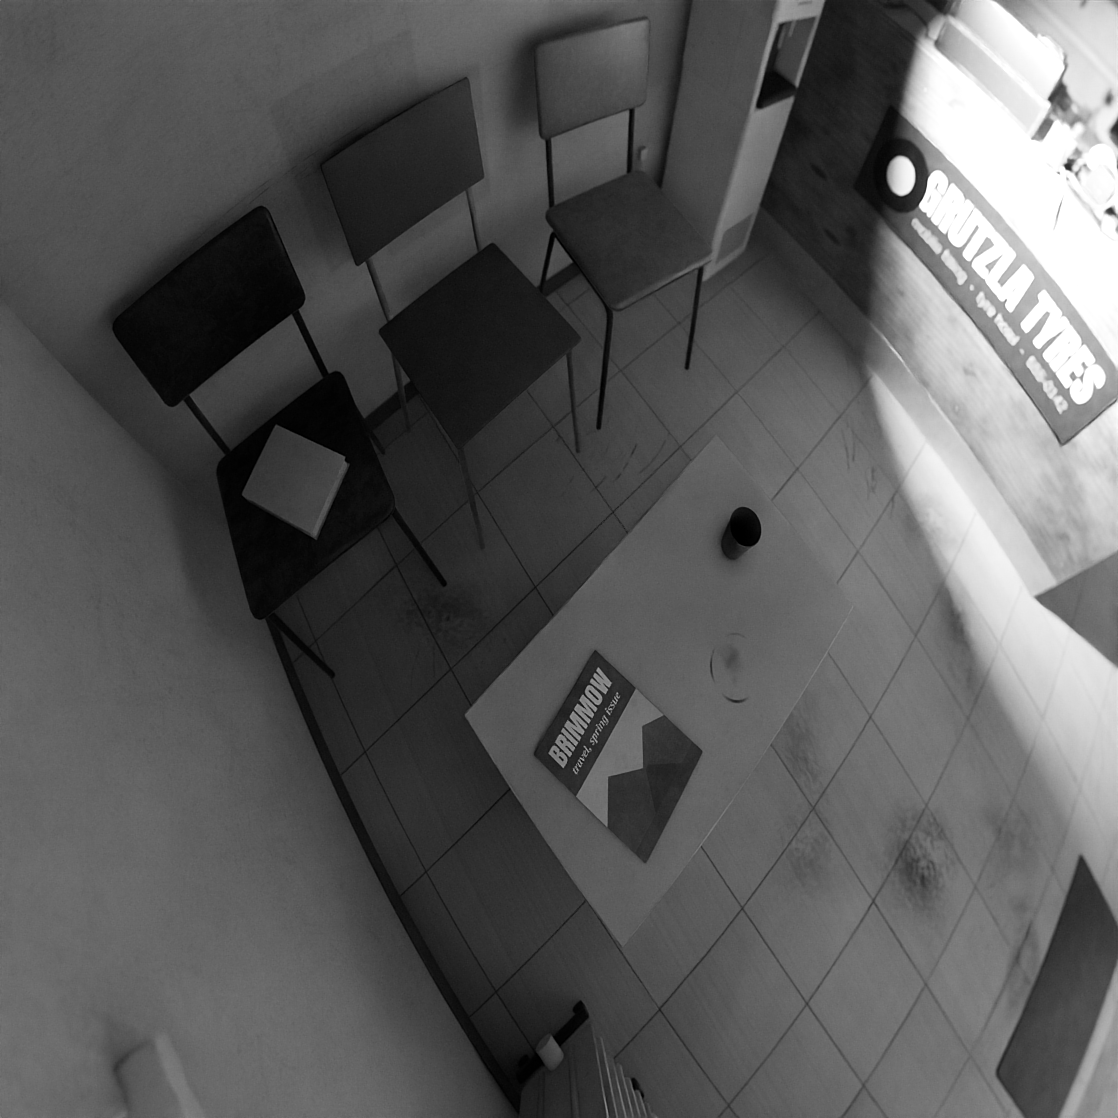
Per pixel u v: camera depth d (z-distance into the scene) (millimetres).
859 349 1825
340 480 1036
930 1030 1061
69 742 418
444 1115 718
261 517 1001
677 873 832
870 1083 1021
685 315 1834
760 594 1010
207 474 1177
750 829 1267
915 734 1359
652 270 1284
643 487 1585
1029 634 1483
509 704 917
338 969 736
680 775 883
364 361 1390
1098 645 1479
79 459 670
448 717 1331
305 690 1325
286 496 990
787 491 1610
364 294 1236
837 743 1348
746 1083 1041
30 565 457
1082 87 1640
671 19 1269
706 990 1126
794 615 998
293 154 852
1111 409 1008
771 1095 1026
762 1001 1115
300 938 689
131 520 792
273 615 1015
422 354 1154
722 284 1905
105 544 669
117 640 604
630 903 813
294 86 761
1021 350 1218
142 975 361
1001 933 1143
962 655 1449
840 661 1430
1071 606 1531
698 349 1782
